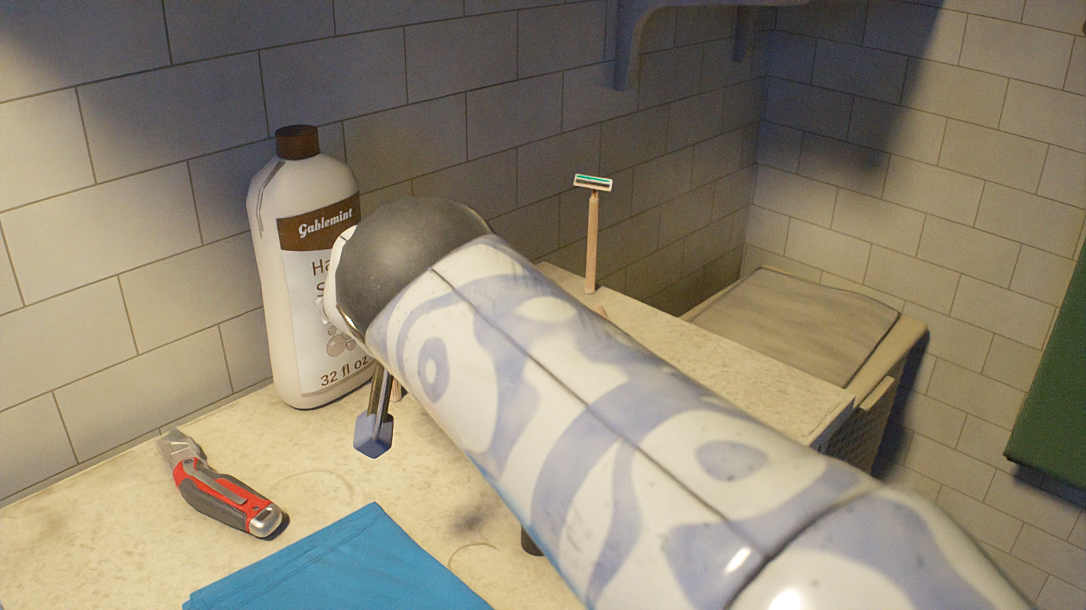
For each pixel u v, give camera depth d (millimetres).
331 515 581
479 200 901
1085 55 953
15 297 556
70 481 598
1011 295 1140
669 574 153
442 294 262
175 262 650
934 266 1214
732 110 1258
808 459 164
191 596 504
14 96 508
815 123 1275
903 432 1352
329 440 660
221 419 680
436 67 788
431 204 317
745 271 1476
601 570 171
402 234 304
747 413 192
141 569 523
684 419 183
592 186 833
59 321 588
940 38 1085
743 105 1280
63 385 607
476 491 610
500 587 526
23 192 536
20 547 531
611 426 189
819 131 1275
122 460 625
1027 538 1240
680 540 156
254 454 640
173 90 597
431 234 305
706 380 751
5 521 552
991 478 1257
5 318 554
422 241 302
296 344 658
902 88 1153
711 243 1357
